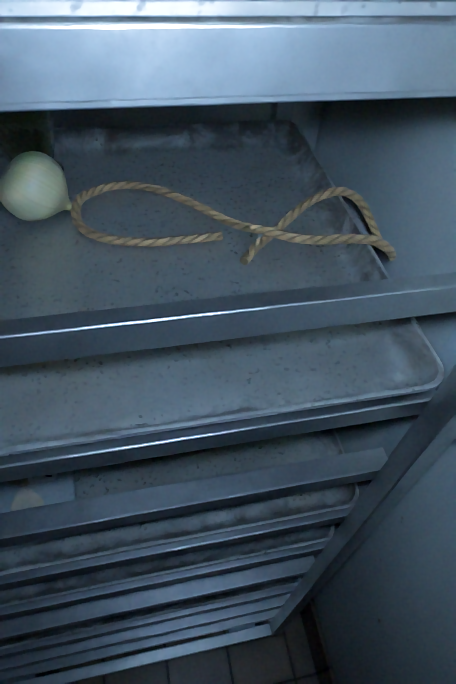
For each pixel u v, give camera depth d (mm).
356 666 966
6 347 237
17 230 518
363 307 271
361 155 696
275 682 1208
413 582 697
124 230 529
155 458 640
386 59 166
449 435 386
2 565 542
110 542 567
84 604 758
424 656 691
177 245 518
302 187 605
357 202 560
